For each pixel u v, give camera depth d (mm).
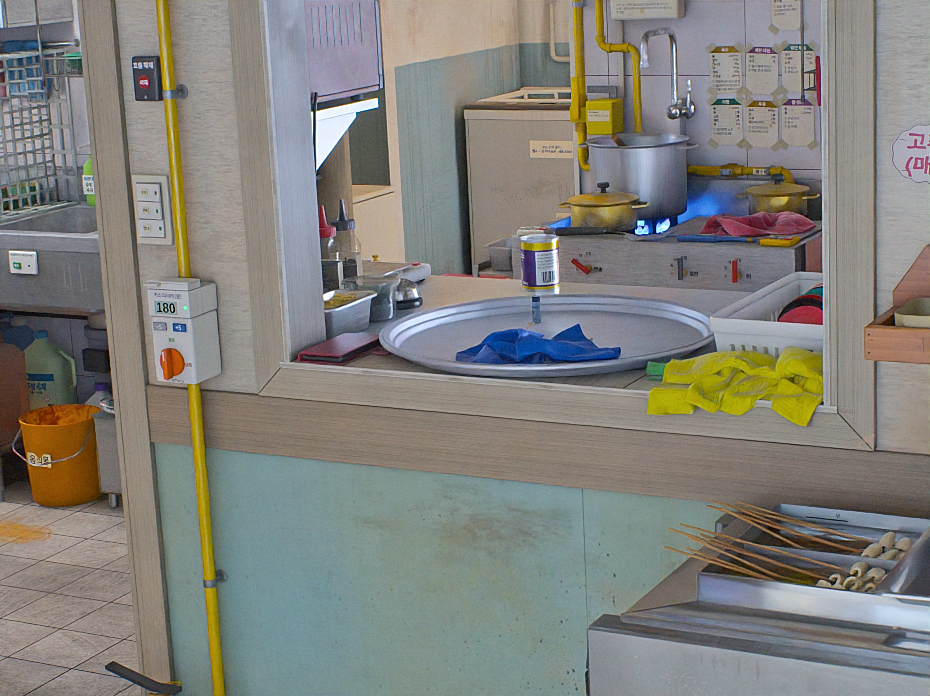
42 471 5862
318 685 3344
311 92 3241
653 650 2400
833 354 2745
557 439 2996
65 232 6116
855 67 2641
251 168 3152
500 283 3794
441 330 3383
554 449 3002
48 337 6513
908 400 2726
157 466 3406
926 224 2658
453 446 3089
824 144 2681
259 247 3179
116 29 3232
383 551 3215
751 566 2509
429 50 7844
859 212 2683
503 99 8067
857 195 2679
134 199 3289
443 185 8020
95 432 5897
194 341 3206
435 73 7900
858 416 2750
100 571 5277
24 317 6431
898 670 2254
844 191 2687
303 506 3273
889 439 2752
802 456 2808
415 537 3178
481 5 8213
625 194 4941
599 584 3032
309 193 3223
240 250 3217
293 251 3191
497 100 8043
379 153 7631
